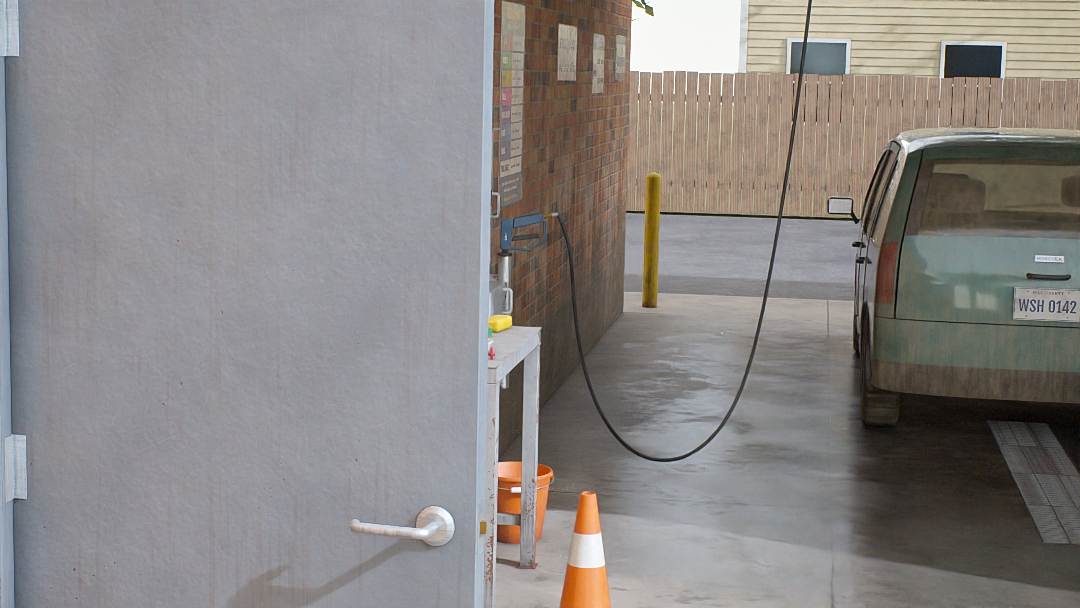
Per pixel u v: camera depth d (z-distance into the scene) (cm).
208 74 288.2
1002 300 815.8
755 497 735.5
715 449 827.4
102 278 298.6
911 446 844.1
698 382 1005.2
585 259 1067.7
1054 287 811.9
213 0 286.3
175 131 291.2
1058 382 816.5
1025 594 606.1
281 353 290.4
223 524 297.5
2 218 299.8
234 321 292.2
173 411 297.7
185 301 294.5
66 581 308.0
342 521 290.8
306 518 292.7
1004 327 816.9
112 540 304.3
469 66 274.8
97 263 298.5
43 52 296.7
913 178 835.3
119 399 300.5
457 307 280.2
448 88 276.2
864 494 745.2
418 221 280.4
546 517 695.1
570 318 1012.6
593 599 541.0
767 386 997.2
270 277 289.3
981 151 835.6
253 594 297.4
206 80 288.4
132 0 290.6
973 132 881.9
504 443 810.5
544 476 653.8
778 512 711.2
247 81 286.3
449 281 280.1
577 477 764.5
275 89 285.0
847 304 1362.4
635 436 852.9
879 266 833.6
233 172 289.0
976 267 818.0
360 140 281.7
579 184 1026.6
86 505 305.0
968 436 870.7
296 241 287.1
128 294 297.5
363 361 286.2
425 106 277.7
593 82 1066.8
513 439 834.8
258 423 293.2
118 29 292.0
